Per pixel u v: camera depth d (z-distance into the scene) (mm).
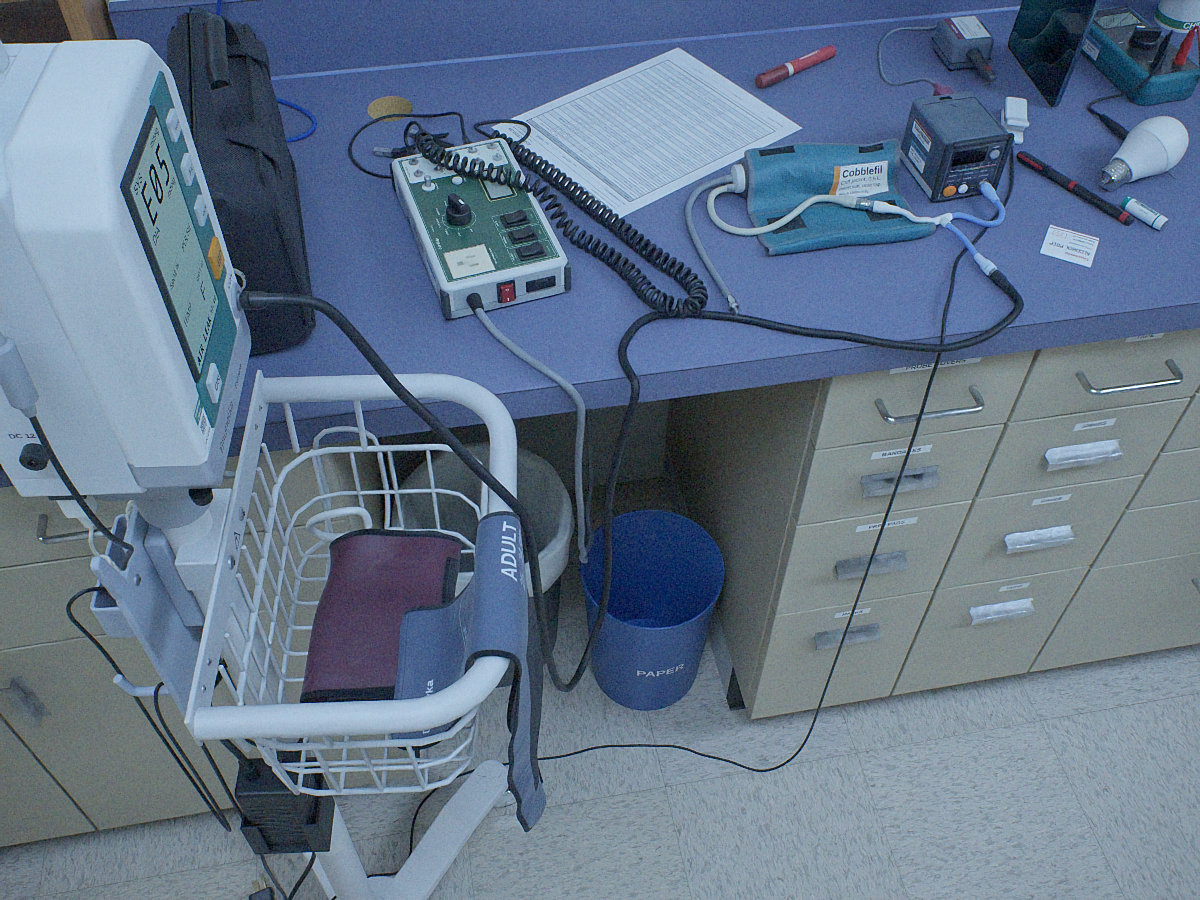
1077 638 1664
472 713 804
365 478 1437
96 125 526
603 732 1776
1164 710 1805
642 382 1039
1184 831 1677
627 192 1203
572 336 1062
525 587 808
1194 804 1704
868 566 1325
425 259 1102
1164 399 1245
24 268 544
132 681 1295
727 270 1124
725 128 1280
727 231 1156
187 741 1420
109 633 837
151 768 1455
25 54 588
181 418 626
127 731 1376
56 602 1160
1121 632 1676
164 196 583
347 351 1048
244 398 1009
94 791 1474
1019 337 1089
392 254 1137
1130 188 1213
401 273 1119
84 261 539
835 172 1180
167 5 1256
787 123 1287
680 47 1392
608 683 1772
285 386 913
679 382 1049
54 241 529
